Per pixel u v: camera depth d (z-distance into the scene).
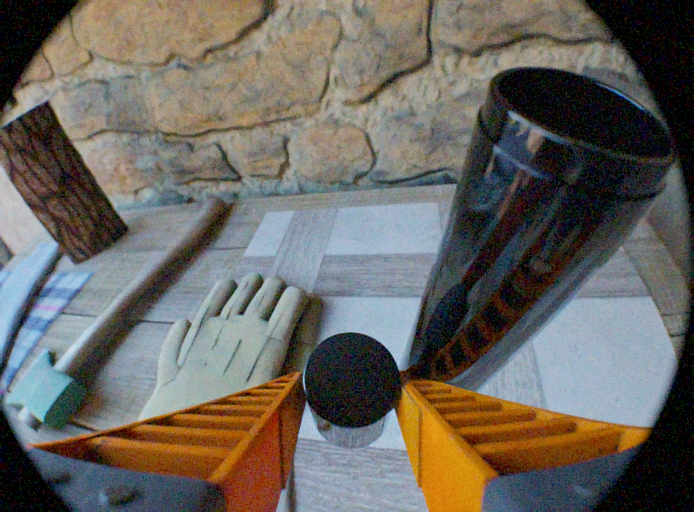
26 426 0.263
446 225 0.066
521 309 0.057
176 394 0.239
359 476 0.198
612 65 0.314
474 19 0.310
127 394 0.278
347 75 0.383
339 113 0.432
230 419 0.066
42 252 0.523
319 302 0.308
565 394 0.206
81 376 0.303
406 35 0.342
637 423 0.175
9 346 0.358
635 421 0.177
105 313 0.333
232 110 0.442
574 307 0.254
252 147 0.484
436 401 0.080
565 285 0.050
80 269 0.461
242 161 0.506
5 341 0.350
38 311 0.402
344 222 0.410
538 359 0.229
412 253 0.343
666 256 0.267
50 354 0.325
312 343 0.278
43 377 0.274
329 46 0.369
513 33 0.316
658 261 0.266
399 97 0.403
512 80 0.050
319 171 0.491
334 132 0.449
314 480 0.201
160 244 0.463
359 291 0.317
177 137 0.491
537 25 0.302
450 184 0.430
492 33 0.318
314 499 0.192
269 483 0.062
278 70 0.397
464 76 0.371
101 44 0.394
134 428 0.058
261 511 0.055
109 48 0.399
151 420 0.062
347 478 0.198
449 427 0.057
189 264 0.410
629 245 0.289
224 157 0.508
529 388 0.215
